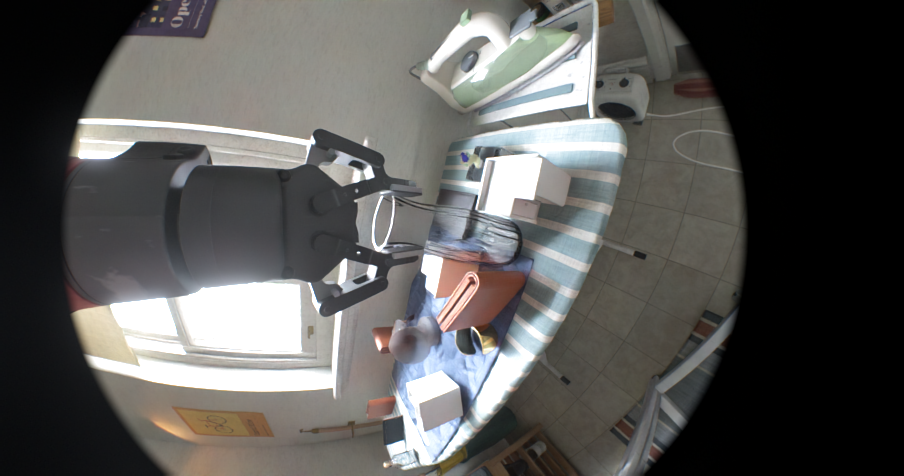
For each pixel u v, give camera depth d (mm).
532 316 224
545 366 841
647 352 443
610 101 519
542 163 167
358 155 137
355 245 132
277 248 87
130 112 202
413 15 358
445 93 365
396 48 378
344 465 682
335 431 773
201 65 243
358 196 133
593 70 161
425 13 364
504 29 190
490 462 566
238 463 510
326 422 718
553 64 208
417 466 383
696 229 356
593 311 692
